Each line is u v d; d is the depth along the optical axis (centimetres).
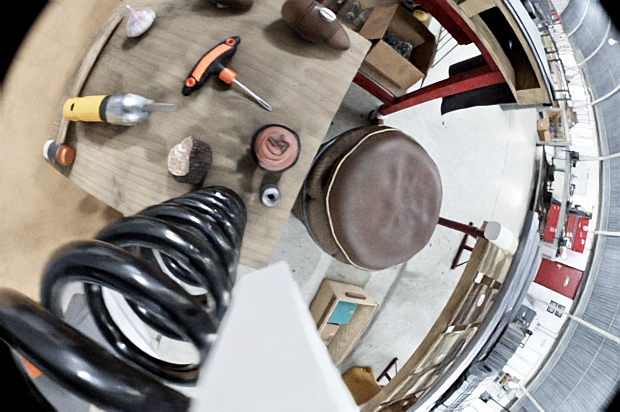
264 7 20.9
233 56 22.0
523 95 29.1
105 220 60.0
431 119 127.3
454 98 60.9
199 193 16.1
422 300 163.5
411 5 73.2
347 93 103.9
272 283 5.2
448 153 139.0
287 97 26.2
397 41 76.6
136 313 8.0
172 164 19.7
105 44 11.2
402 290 149.5
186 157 19.5
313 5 18.3
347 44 24.2
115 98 13.2
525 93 27.9
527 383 203.7
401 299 151.8
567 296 231.2
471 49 133.8
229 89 23.2
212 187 22.6
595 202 192.1
